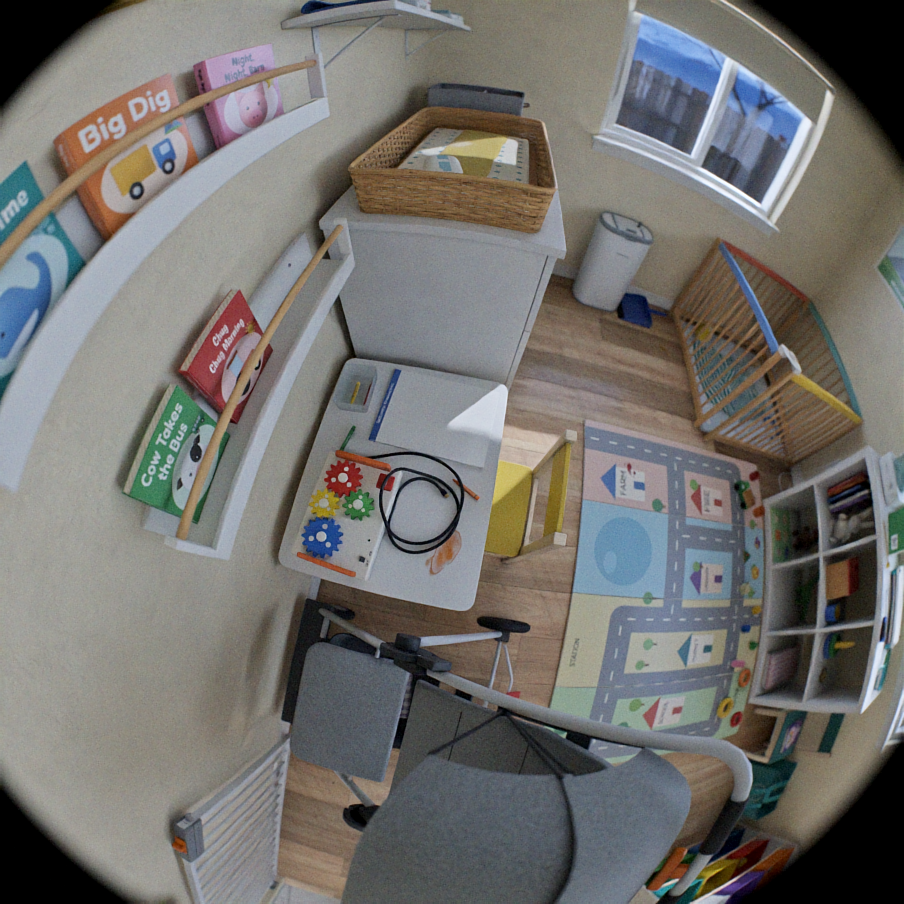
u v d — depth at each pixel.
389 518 0.794
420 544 0.773
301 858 0.592
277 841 0.590
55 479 0.204
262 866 0.430
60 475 0.211
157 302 0.311
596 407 1.455
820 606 0.681
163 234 0.197
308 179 0.530
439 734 0.455
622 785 0.177
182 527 0.326
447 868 0.116
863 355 0.725
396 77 0.642
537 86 0.831
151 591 0.365
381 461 0.858
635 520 1.240
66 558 0.215
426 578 0.748
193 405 0.382
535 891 0.087
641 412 1.454
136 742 0.248
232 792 0.425
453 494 0.820
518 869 0.108
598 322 1.673
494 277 0.667
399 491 0.821
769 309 1.347
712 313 1.646
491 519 0.995
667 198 1.131
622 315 1.703
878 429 0.641
